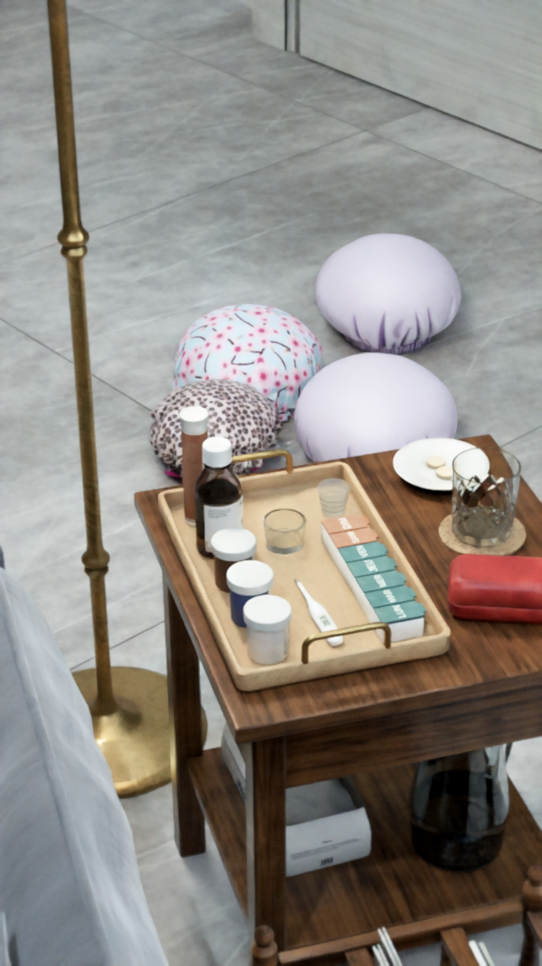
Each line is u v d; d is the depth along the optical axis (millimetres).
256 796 2040
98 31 5236
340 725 2029
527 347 3741
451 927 1940
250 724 1956
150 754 2722
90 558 2611
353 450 3225
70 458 3418
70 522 3248
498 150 4539
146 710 2795
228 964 2418
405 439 3220
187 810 2534
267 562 2185
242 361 3446
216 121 4702
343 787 2386
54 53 2230
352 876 2307
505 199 4310
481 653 2050
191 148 4566
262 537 2227
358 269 3643
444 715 2064
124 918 1613
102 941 1552
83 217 4252
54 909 1606
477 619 2091
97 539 2599
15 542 3200
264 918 2140
